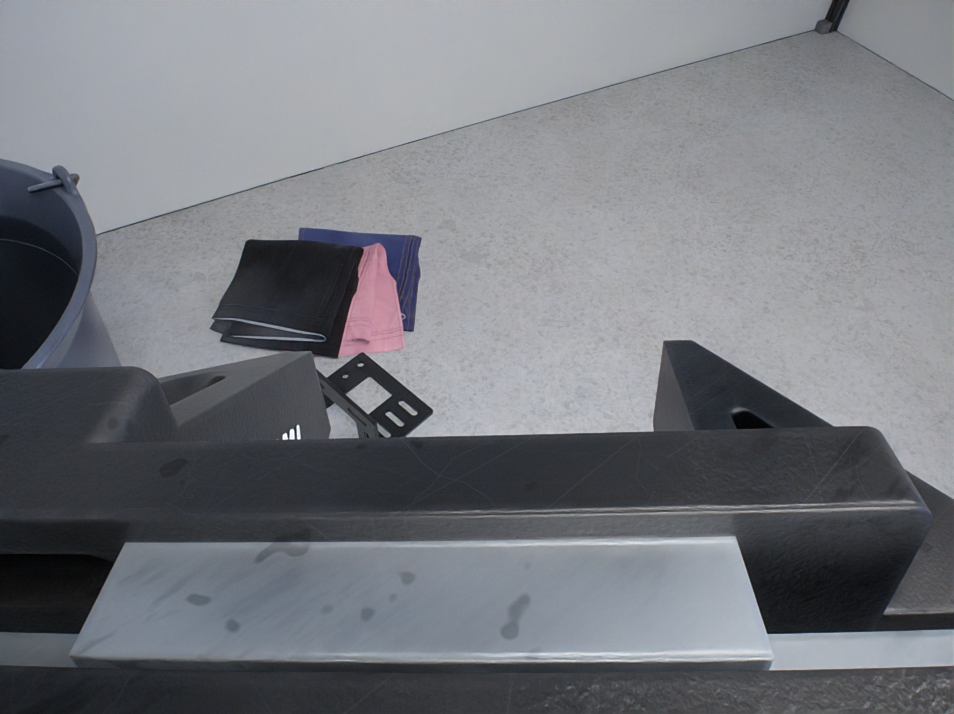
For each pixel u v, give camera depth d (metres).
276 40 0.749
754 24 1.098
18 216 0.541
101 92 0.698
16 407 0.054
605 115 0.990
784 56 1.116
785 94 1.041
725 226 0.843
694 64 1.090
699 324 0.740
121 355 0.696
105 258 0.784
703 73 1.073
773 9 1.094
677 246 0.818
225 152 0.815
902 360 0.715
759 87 1.052
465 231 0.825
